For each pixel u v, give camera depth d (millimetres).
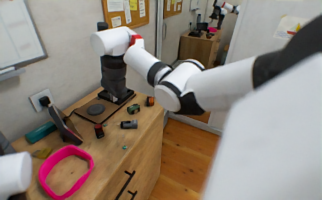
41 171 507
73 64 828
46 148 614
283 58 179
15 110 646
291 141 61
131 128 735
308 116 66
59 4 686
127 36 487
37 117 734
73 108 839
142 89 1623
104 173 555
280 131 68
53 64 734
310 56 156
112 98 631
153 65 411
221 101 282
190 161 1535
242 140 79
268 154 63
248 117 92
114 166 578
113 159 601
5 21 536
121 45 479
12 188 253
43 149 610
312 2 996
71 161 588
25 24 588
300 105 74
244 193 56
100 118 760
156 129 914
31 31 611
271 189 51
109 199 617
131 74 1358
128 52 436
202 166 1496
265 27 1163
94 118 759
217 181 68
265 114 85
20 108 660
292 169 52
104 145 652
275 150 62
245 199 54
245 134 81
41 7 629
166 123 1938
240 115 100
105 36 434
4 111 613
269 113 83
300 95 79
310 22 189
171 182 1364
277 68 175
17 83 626
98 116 771
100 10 888
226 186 63
